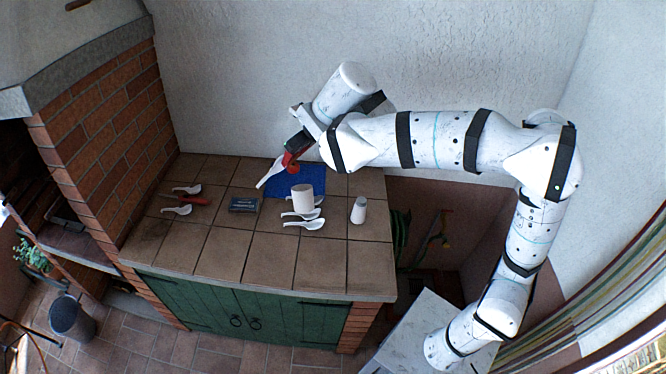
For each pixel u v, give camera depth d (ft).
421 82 3.368
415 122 1.519
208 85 3.560
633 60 1.737
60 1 1.556
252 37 3.105
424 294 3.197
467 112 1.393
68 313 4.231
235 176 3.990
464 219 5.060
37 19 1.349
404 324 2.912
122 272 3.308
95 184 2.434
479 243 5.494
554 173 1.072
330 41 3.110
